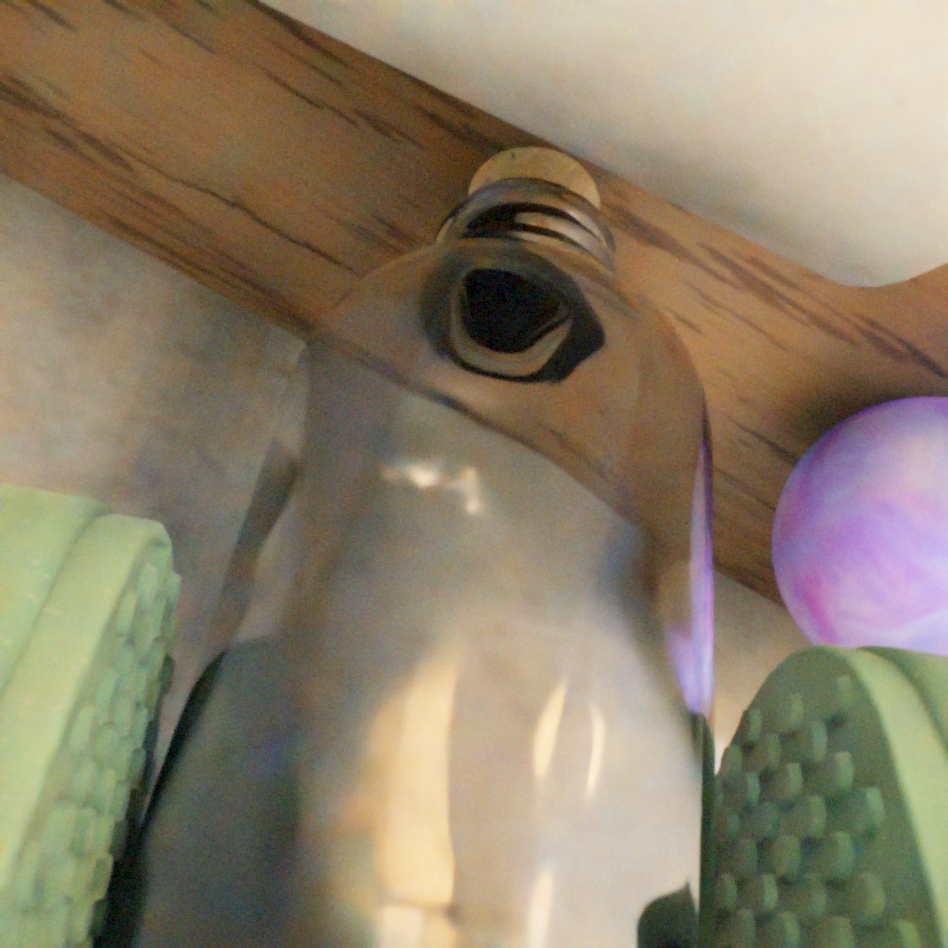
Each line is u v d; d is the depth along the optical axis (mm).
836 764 73
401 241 151
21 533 68
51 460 134
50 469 133
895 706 71
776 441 167
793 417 163
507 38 78
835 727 76
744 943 83
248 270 158
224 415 151
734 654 179
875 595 138
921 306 148
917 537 135
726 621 182
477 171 142
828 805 75
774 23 73
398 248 152
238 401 153
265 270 158
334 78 137
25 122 146
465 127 139
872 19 72
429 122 139
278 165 146
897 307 148
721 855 92
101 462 137
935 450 138
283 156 145
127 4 134
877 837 68
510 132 139
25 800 56
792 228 89
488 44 80
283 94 139
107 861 77
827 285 148
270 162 146
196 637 132
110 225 156
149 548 74
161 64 138
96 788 71
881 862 67
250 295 161
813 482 146
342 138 142
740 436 167
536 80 82
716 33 74
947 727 70
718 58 75
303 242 154
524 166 137
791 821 80
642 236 146
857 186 81
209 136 144
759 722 89
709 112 79
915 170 79
